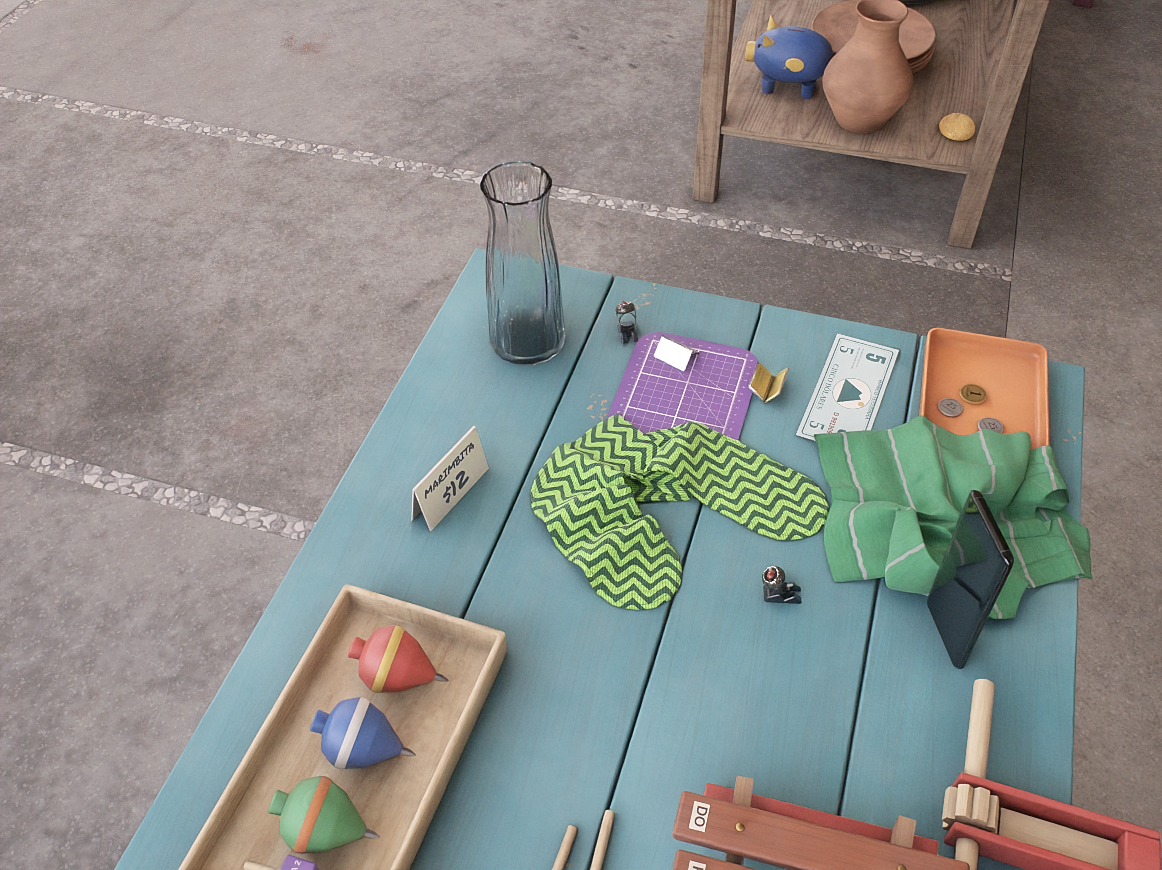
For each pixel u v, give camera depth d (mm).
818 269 2396
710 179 2505
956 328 2271
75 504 2006
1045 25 3043
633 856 836
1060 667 935
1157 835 813
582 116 2788
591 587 994
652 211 2539
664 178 2616
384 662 886
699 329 1209
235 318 2321
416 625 963
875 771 878
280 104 2843
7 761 1685
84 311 2342
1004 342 1166
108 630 1833
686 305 1234
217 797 871
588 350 1190
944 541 992
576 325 1215
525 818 857
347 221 2527
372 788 868
